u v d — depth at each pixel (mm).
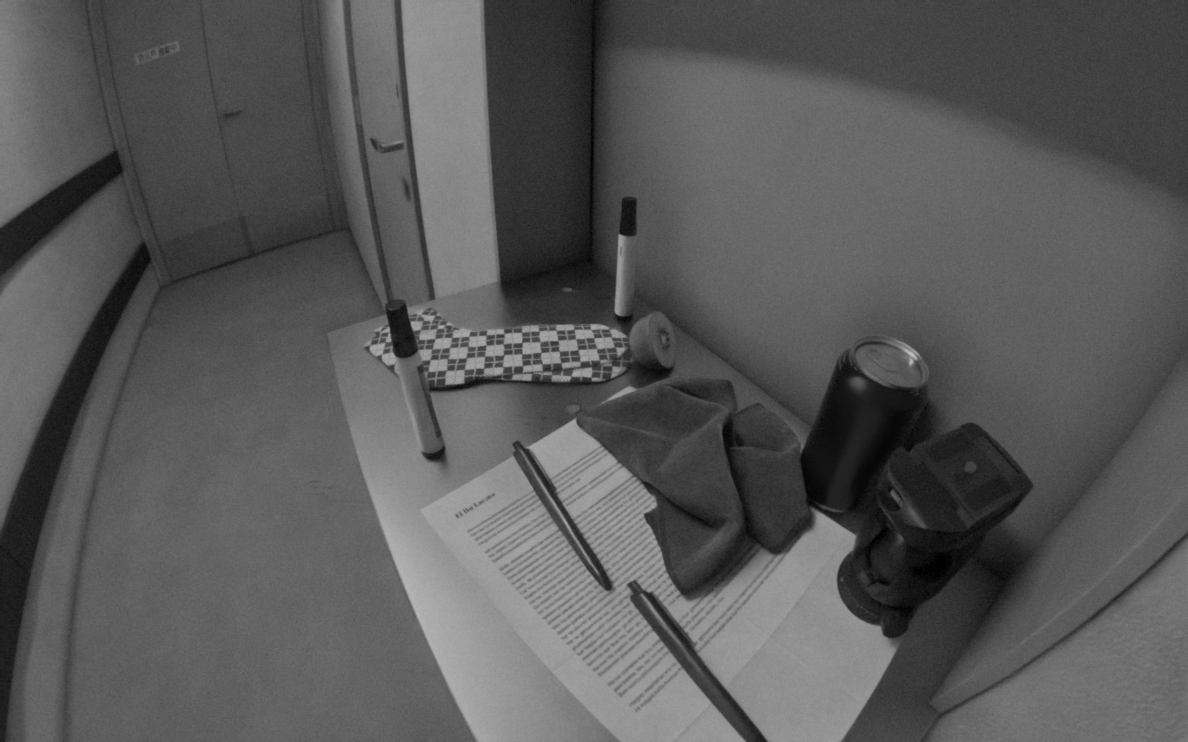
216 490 1307
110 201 1859
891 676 212
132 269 2047
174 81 2004
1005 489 182
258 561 1124
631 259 485
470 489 339
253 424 1581
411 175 847
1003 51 181
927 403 297
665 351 448
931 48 218
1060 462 211
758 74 337
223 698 772
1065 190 178
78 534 999
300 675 877
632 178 521
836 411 282
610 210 577
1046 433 218
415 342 309
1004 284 228
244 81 2278
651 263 541
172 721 676
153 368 1815
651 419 380
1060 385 206
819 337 372
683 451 331
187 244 2516
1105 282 170
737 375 452
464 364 449
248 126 2433
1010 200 210
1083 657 114
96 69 1642
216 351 1950
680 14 378
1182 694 69
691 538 301
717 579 280
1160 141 122
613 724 206
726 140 391
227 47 2106
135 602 907
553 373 446
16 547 664
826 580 273
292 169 2742
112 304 1724
